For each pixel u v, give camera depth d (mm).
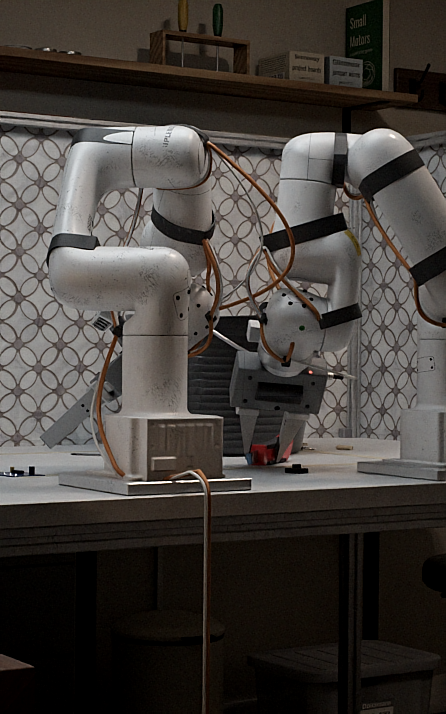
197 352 2222
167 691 3462
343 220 2230
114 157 2076
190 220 2174
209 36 3795
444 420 2172
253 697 4039
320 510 2013
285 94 3941
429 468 2155
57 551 1827
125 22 3817
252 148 3032
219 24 3831
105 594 3810
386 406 3087
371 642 4023
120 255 1970
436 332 2213
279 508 1979
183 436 1928
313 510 2007
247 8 4001
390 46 4242
